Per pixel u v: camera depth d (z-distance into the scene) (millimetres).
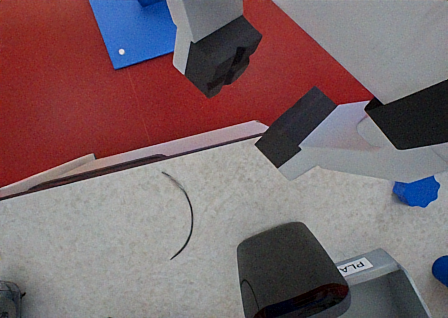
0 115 1128
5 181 1173
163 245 280
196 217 276
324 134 67
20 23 1074
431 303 299
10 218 271
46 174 826
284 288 187
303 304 169
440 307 301
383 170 54
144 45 1088
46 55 1096
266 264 219
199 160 267
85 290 286
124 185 269
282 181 273
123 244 279
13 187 693
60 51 1095
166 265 284
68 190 268
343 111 72
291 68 1130
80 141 1154
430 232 286
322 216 280
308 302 170
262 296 188
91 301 288
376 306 294
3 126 1136
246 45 77
